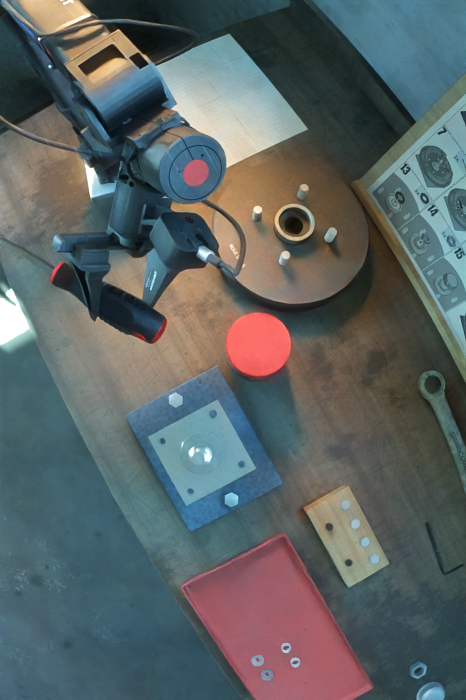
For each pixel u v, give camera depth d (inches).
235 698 58.93
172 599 60.65
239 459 24.91
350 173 29.34
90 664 59.59
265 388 28.02
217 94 30.00
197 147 15.80
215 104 29.91
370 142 29.57
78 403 28.02
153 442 25.03
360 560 26.02
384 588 26.71
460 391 27.88
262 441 27.72
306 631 26.38
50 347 28.37
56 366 28.25
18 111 66.67
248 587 26.73
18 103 64.99
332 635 26.33
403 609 26.54
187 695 59.03
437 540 26.97
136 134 16.20
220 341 28.31
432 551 26.90
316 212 27.35
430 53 22.40
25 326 64.53
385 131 29.67
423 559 26.86
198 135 15.56
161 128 16.14
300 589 26.68
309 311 28.44
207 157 16.18
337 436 27.70
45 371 63.88
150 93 16.20
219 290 28.61
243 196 27.48
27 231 29.13
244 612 26.56
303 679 26.02
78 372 28.20
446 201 24.28
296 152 29.50
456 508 27.15
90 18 15.19
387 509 27.22
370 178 28.10
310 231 26.34
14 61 56.42
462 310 26.44
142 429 27.37
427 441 27.60
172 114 16.05
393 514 27.19
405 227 27.47
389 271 28.66
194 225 17.96
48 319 28.54
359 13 25.46
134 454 27.70
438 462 27.46
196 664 59.58
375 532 27.09
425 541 26.98
